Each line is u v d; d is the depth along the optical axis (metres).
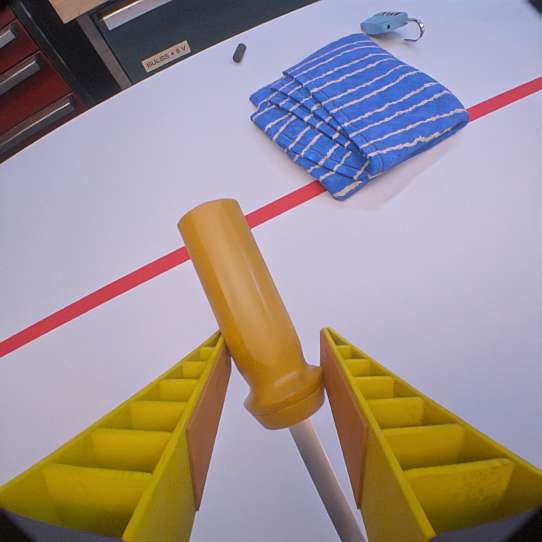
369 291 0.268
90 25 0.427
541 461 0.195
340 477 0.219
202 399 0.085
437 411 0.073
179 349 0.277
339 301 0.269
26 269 0.344
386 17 0.371
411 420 0.079
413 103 0.299
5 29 0.475
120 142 0.396
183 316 0.288
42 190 0.390
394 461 0.056
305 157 0.313
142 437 0.066
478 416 0.217
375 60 0.333
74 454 0.061
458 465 0.054
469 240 0.269
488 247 0.264
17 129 0.646
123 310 0.301
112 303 0.307
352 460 0.080
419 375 0.236
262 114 0.349
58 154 0.412
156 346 0.282
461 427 0.066
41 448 0.262
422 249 0.274
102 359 0.286
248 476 0.229
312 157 0.310
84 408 0.270
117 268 0.321
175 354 0.276
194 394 0.084
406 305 0.258
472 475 0.052
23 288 0.335
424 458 0.066
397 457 0.066
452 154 0.305
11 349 0.307
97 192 0.369
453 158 0.303
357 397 0.081
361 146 0.284
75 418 0.268
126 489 0.053
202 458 0.081
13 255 0.357
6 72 0.547
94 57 0.877
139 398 0.083
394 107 0.303
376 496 0.062
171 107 0.404
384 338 0.251
